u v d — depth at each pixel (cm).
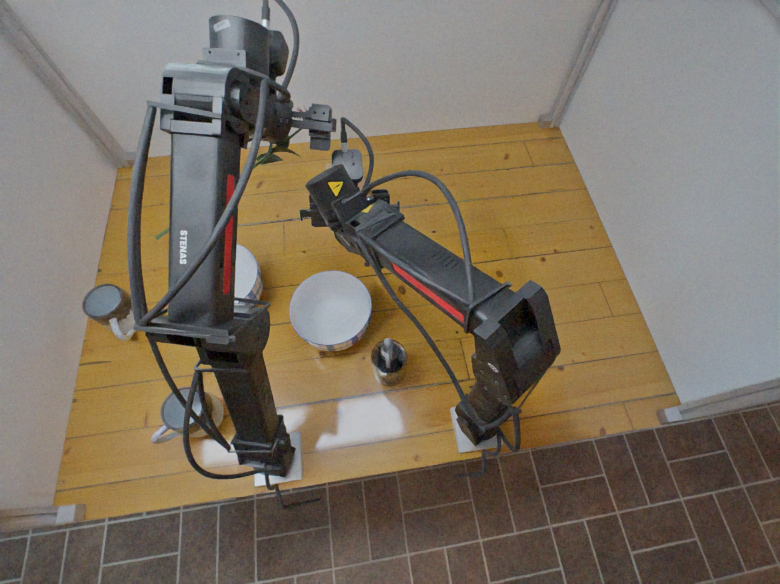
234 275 42.8
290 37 83.9
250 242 95.3
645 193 84.2
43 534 139.3
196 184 37.6
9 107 71.7
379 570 138.0
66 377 77.6
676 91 72.7
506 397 42.1
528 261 95.2
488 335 37.4
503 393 42.2
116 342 83.7
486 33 89.7
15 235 69.9
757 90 58.2
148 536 140.2
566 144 112.2
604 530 145.2
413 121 109.0
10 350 66.1
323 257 94.1
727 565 141.3
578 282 93.2
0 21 70.4
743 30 59.0
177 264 38.7
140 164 35.5
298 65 89.7
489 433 70.9
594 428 79.0
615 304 91.0
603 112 94.5
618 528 145.6
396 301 51.5
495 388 43.1
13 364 66.4
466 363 84.0
